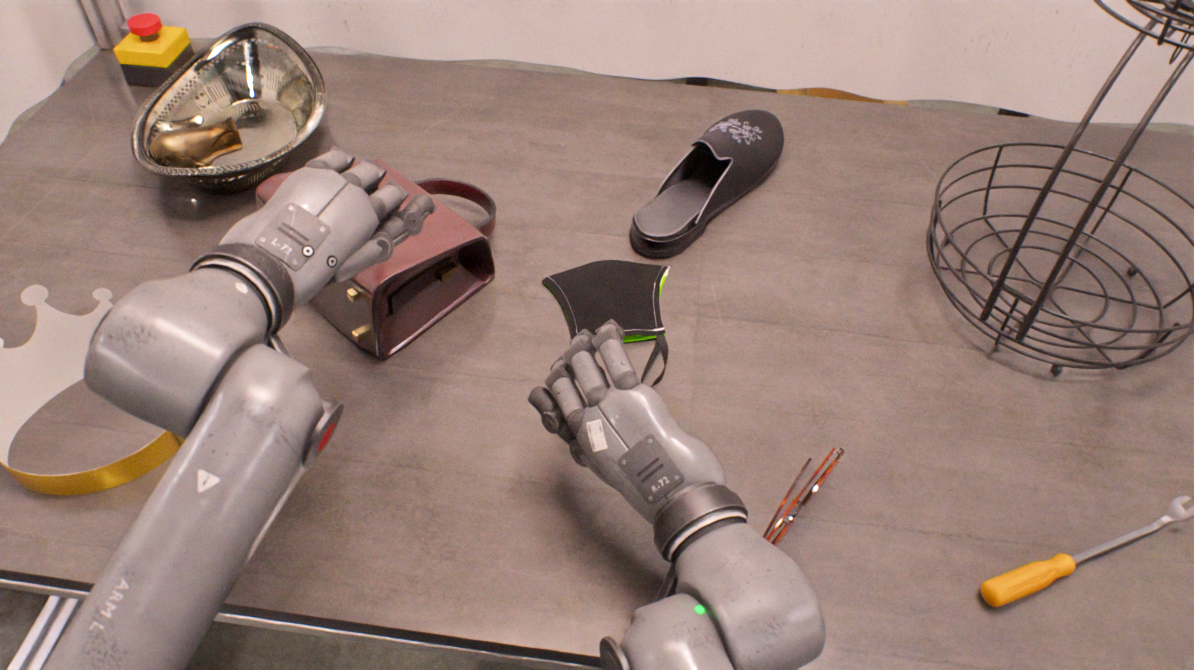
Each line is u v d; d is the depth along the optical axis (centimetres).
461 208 97.2
